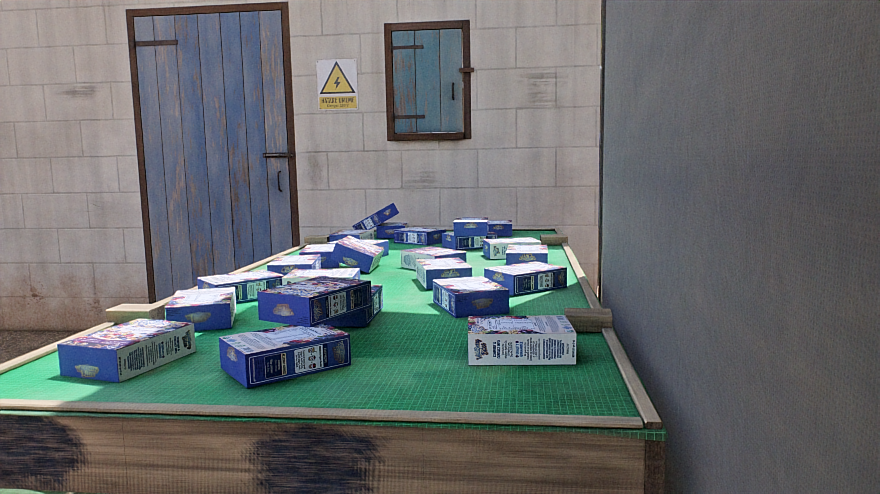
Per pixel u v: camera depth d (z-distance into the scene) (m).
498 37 3.821
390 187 4.016
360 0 3.885
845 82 0.503
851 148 0.494
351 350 1.342
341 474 0.984
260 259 4.174
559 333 1.210
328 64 3.956
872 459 0.467
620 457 0.930
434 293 1.757
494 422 0.945
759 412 0.690
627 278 1.544
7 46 4.184
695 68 0.938
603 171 2.094
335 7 3.908
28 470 1.047
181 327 1.310
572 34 3.770
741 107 0.742
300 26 3.947
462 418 0.951
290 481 0.995
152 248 4.252
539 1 3.767
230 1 3.977
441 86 3.892
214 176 4.133
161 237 4.234
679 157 1.033
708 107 0.872
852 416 0.495
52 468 1.041
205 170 4.137
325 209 4.084
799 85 0.586
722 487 0.825
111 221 4.263
